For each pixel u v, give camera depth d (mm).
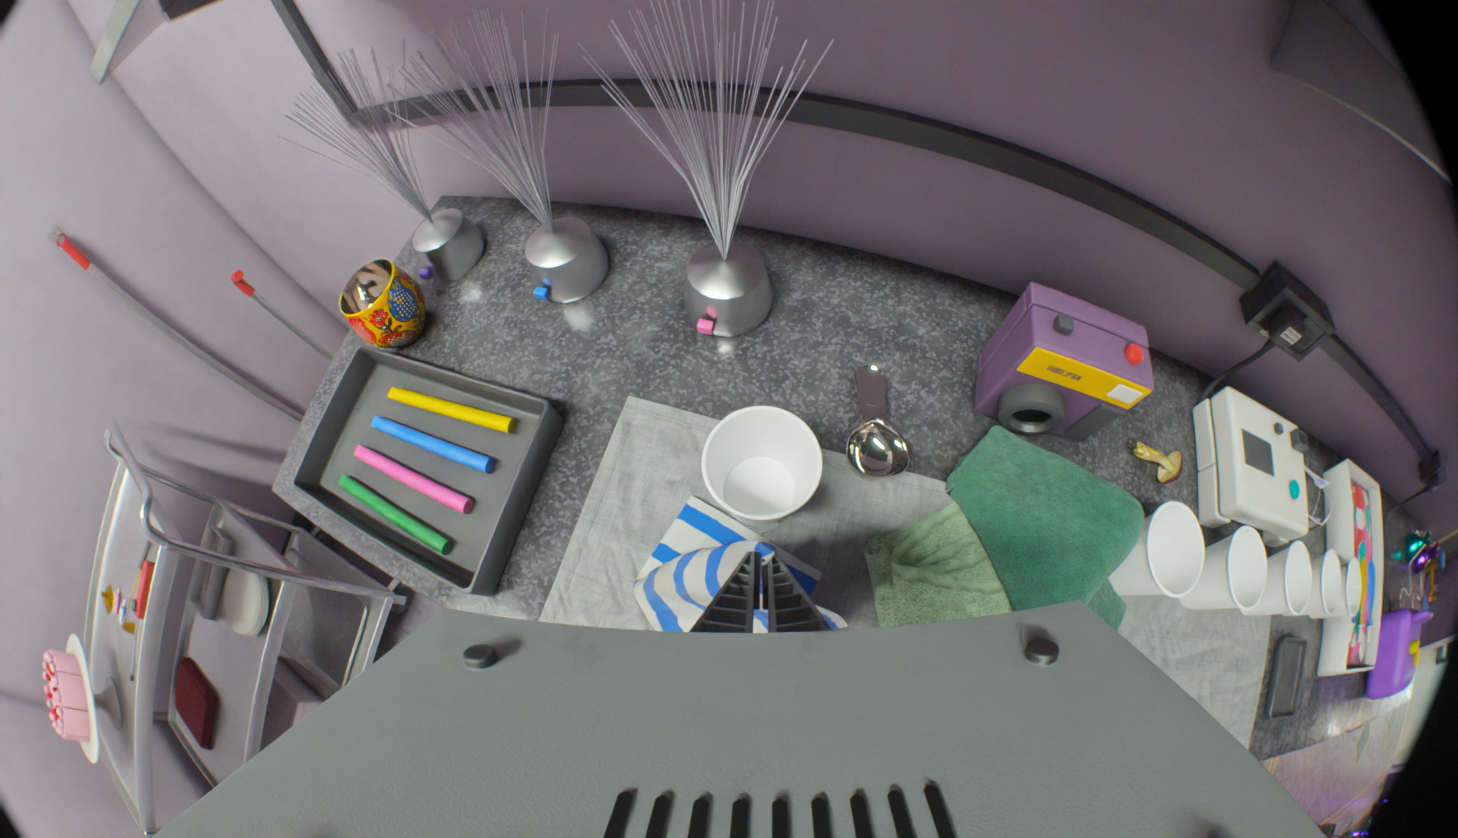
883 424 375
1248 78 110
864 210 419
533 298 486
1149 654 270
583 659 75
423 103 414
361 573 1145
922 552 325
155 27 108
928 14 227
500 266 512
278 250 954
